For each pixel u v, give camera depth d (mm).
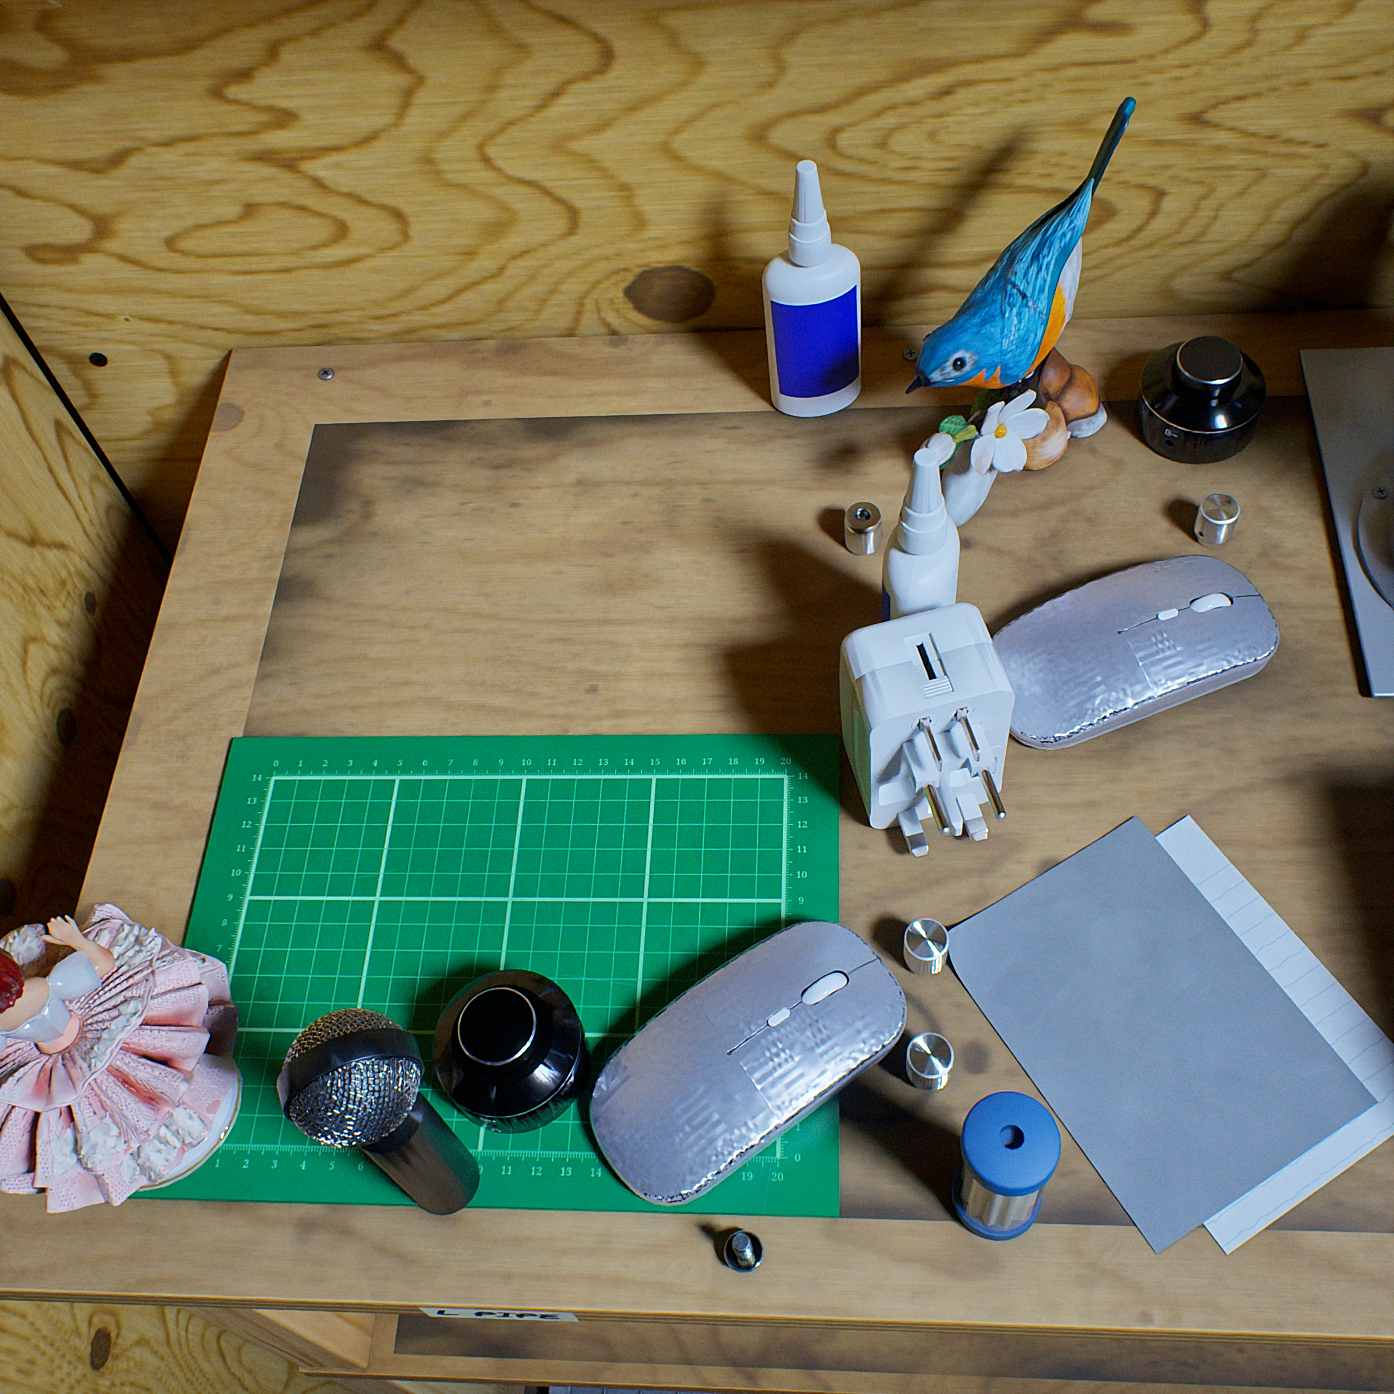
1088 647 565
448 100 603
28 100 612
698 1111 488
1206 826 548
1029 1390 757
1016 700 569
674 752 582
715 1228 492
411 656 621
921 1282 478
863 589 617
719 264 668
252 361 718
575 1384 783
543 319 701
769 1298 479
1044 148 608
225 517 669
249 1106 525
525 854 565
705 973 534
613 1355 784
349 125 615
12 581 715
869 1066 505
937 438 572
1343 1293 464
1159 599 571
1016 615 603
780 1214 489
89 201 655
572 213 648
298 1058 399
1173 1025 511
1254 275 659
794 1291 480
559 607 626
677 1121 489
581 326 704
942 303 681
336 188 643
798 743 579
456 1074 497
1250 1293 467
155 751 609
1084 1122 497
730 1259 481
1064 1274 475
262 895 567
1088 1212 483
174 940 564
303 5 570
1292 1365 751
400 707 608
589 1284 487
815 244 590
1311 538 609
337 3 569
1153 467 635
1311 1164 484
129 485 821
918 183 626
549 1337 791
